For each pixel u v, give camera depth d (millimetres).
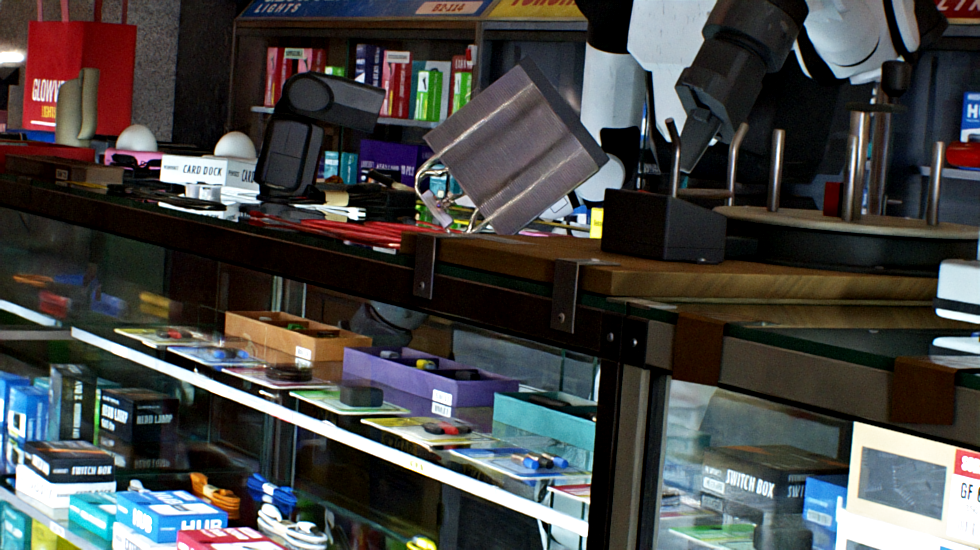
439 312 1564
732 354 1254
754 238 1578
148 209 2079
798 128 2602
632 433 1343
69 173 2396
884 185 3303
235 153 2643
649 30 2643
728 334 1261
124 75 3363
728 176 1761
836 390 1171
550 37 4161
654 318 1328
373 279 1655
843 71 2220
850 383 1161
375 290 1652
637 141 2893
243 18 5462
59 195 2306
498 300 1490
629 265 1430
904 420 1120
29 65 3503
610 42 2795
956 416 1087
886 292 1503
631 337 1345
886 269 1524
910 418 1116
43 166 2475
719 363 1263
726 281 1423
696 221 1505
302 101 1963
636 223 1524
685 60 2599
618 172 2898
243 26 5454
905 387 1119
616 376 1360
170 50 5846
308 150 1984
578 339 1400
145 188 2276
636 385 1340
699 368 1280
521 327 1462
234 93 5509
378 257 1653
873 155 3322
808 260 1549
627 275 1378
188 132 5770
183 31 5818
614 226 1548
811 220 1549
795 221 1546
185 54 5801
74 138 2965
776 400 1226
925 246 1547
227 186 2328
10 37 6284
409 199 2344
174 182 2356
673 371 1304
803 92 2587
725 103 1940
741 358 1247
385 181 2435
